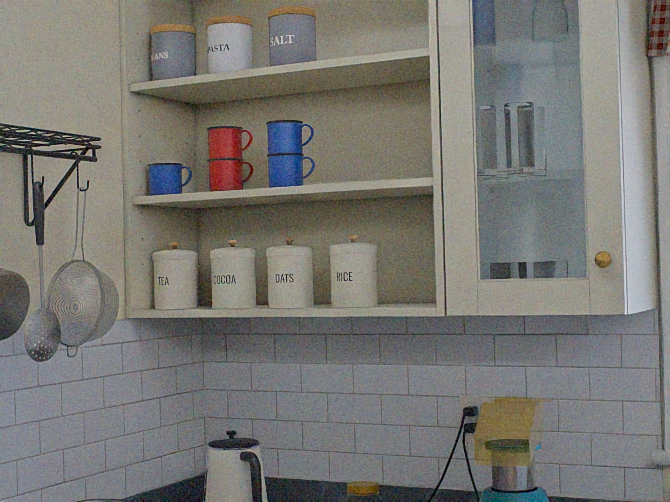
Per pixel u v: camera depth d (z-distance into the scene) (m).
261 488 2.487
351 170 2.818
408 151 2.748
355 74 2.624
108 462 2.675
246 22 2.693
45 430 2.482
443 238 2.392
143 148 2.817
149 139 2.840
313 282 2.867
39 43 2.514
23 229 2.452
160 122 2.885
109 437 2.681
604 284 2.233
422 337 2.757
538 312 2.294
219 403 3.022
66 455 2.541
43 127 2.518
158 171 2.759
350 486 2.487
